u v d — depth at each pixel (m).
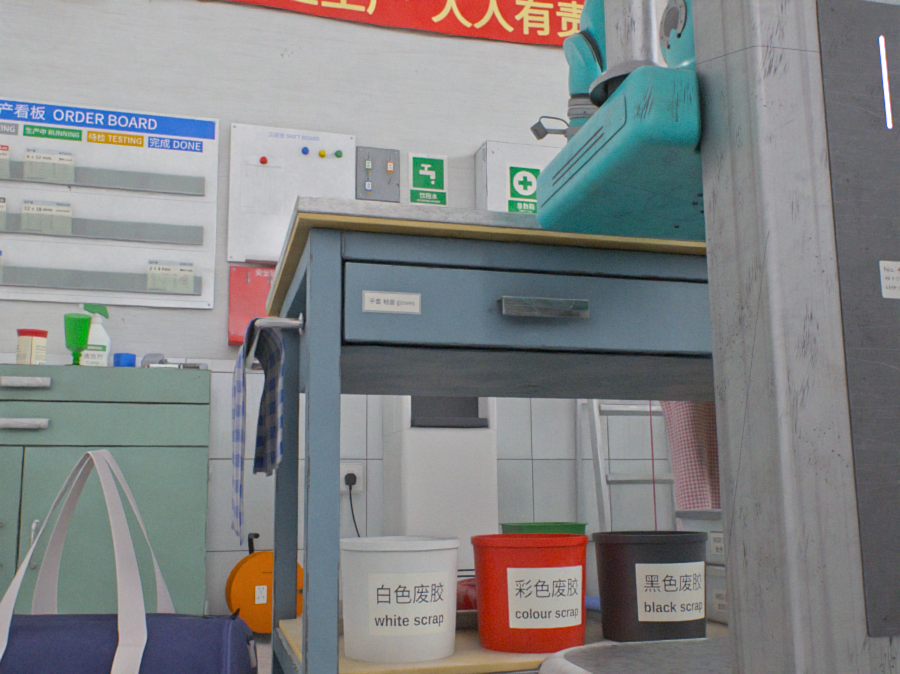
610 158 0.875
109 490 1.348
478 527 2.678
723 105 0.795
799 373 0.707
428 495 2.652
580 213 1.018
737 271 0.765
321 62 3.183
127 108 2.970
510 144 3.179
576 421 3.190
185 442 2.406
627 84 0.833
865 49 0.770
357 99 3.198
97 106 2.930
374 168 3.157
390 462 2.819
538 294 1.164
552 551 1.162
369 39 3.248
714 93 0.811
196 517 2.383
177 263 2.888
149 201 2.926
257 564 2.633
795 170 0.736
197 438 2.416
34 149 2.823
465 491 2.685
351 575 1.134
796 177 0.735
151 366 2.462
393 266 1.116
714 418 1.901
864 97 0.762
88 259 2.845
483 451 2.720
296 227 1.103
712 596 1.413
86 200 2.872
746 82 0.759
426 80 3.284
